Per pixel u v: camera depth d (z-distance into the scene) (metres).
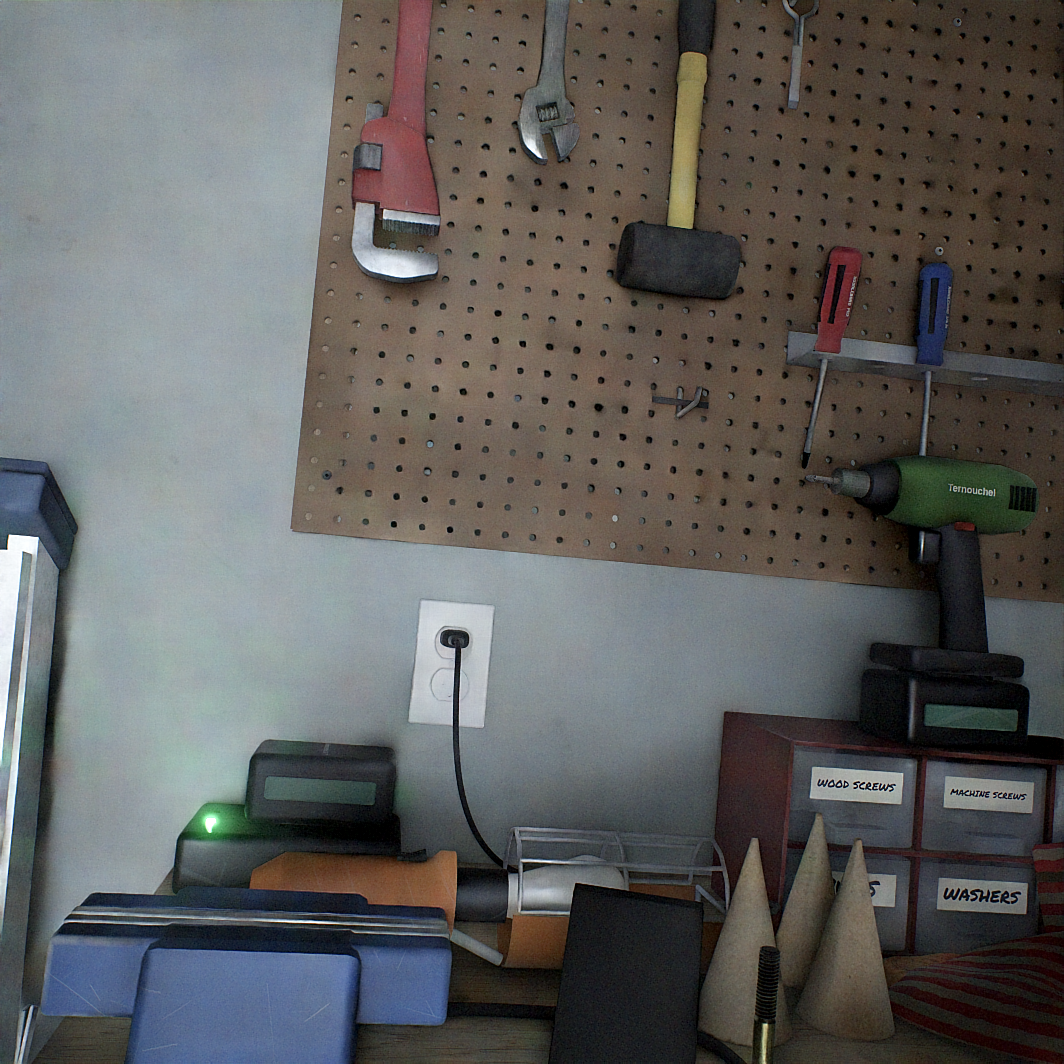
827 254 1.011
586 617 0.990
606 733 0.989
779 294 1.003
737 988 0.634
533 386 0.967
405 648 0.966
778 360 1.000
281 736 0.948
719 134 1.000
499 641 0.978
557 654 0.985
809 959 0.726
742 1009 0.630
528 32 0.978
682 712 1.000
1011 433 1.030
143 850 0.928
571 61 0.983
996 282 1.034
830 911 0.737
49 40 0.942
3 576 0.808
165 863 0.930
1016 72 1.045
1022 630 1.051
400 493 0.946
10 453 0.925
